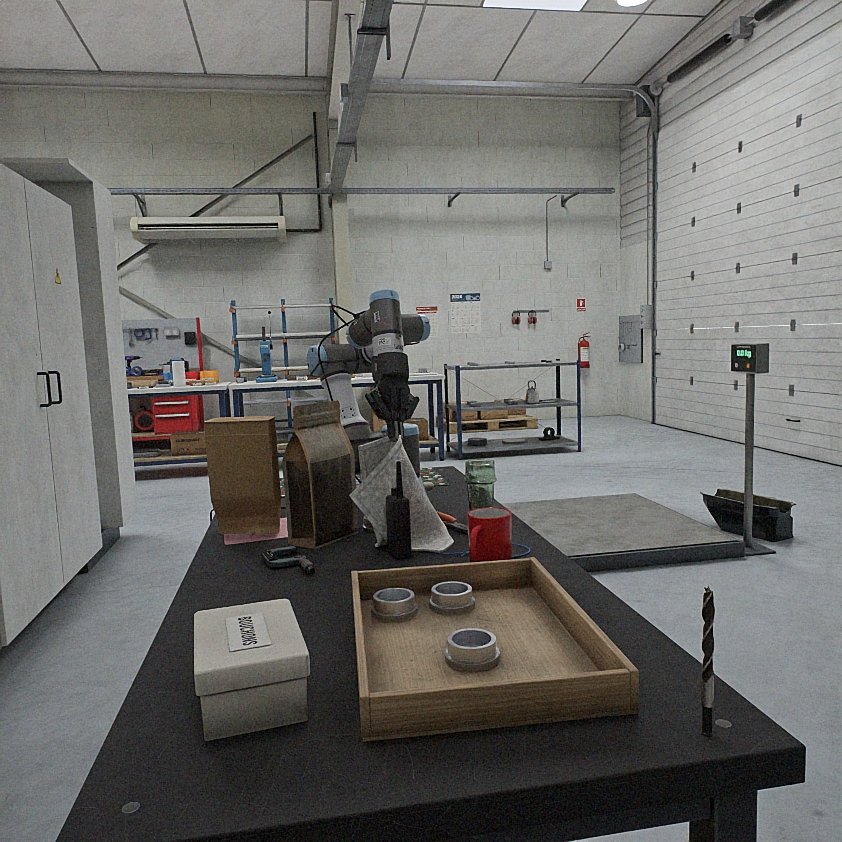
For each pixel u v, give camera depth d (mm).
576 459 6818
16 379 2825
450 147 9466
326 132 9168
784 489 5258
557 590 997
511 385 9975
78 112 8634
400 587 1114
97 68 8171
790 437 6602
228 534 1533
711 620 697
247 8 7102
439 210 9531
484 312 9792
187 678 877
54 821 1848
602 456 6928
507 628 978
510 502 5171
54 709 2426
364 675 762
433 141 9418
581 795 651
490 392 9932
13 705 2464
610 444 7642
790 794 1846
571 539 3888
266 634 808
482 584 1130
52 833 1802
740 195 7143
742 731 717
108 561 4098
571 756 686
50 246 3310
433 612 1045
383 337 1397
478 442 7243
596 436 8262
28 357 2964
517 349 9932
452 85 8285
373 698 718
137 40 7600
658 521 4186
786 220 6496
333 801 632
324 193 8775
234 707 740
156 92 8763
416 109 9336
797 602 3116
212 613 881
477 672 854
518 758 686
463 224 9609
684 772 667
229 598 1148
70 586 3687
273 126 9047
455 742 717
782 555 3757
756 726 725
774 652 2649
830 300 6014
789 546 3905
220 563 1334
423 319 1560
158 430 8371
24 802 1930
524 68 8735
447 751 702
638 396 9736
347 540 1456
